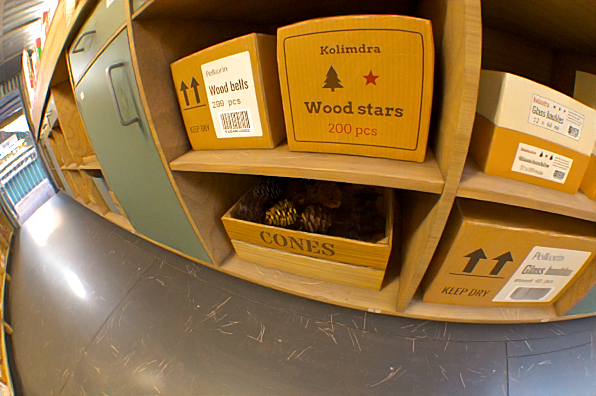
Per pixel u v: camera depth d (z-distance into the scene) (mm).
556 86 314
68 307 485
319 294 500
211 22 374
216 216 558
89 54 262
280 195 660
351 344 468
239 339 493
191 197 464
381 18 183
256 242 519
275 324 530
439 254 396
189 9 265
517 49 344
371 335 481
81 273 655
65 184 1190
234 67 287
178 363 418
